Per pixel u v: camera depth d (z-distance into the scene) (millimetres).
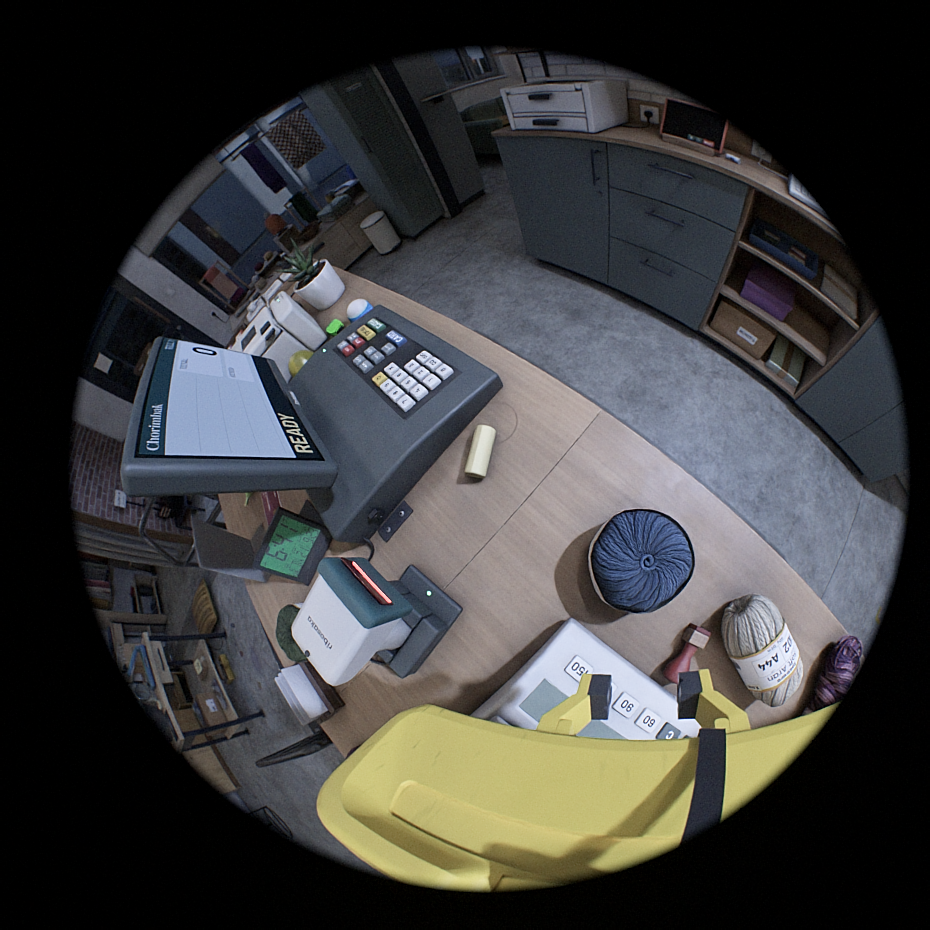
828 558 752
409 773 66
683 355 1218
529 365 394
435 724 91
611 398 1269
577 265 1381
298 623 187
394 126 1216
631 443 326
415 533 372
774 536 887
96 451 1232
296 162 1389
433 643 294
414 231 2059
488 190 2173
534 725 211
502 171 2280
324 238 1923
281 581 419
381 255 2236
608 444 334
